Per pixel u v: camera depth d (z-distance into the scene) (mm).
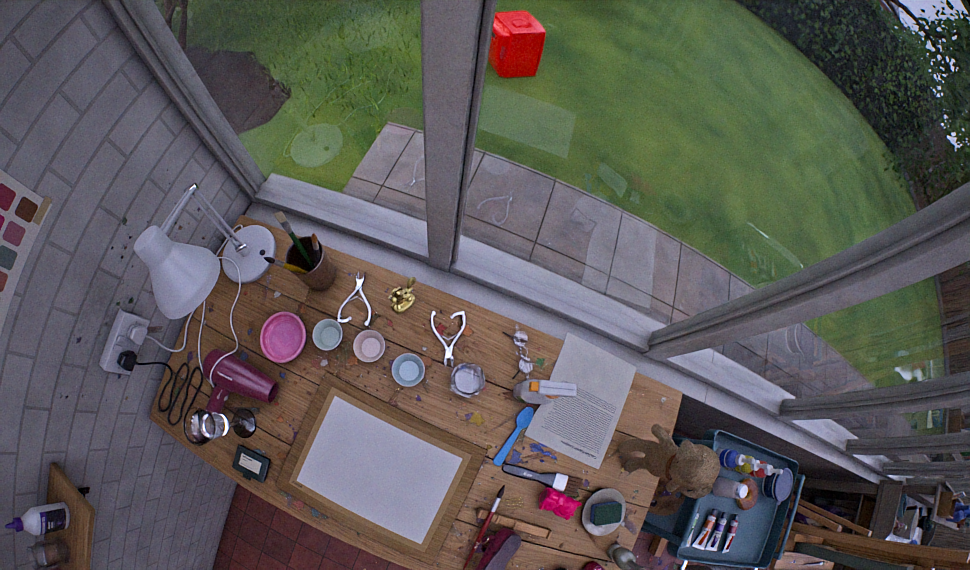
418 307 828
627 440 756
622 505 721
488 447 761
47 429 402
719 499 737
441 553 700
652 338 840
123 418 653
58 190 332
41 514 307
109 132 390
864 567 362
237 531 1360
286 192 900
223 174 766
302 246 728
